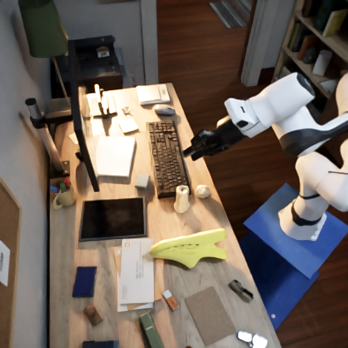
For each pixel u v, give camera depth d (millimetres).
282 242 1304
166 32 3569
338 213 2045
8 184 861
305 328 1604
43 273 1024
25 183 1012
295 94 689
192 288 994
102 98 1586
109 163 1308
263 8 2367
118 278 1011
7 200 796
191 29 3618
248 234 1930
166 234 1114
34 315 872
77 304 960
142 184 1228
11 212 808
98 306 957
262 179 2221
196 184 1257
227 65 3146
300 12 2416
